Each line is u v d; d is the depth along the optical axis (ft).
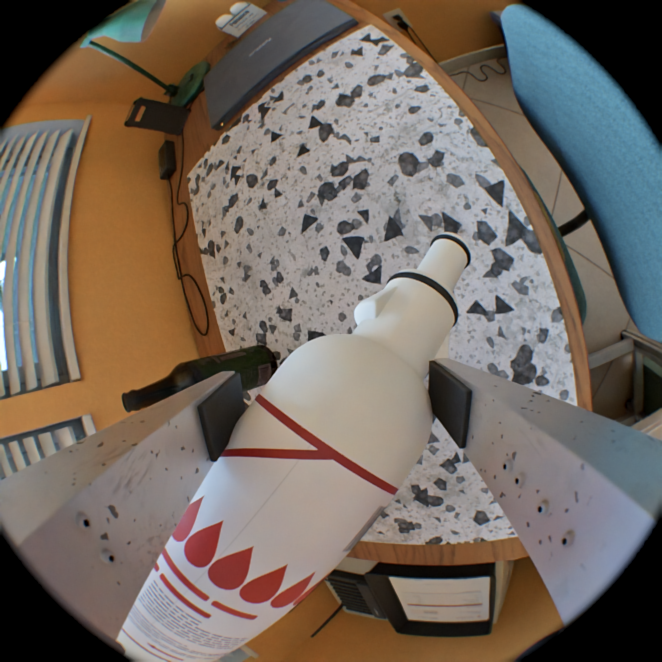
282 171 1.188
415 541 1.066
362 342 0.295
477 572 0.960
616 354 1.712
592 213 0.720
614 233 0.591
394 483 0.250
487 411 0.187
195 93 1.533
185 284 1.773
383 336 0.317
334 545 0.215
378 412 0.243
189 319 1.956
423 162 0.849
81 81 0.914
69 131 1.212
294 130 1.117
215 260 1.533
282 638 1.329
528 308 0.742
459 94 0.704
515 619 0.851
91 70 0.878
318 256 1.149
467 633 0.935
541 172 2.211
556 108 0.485
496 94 2.189
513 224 0.725
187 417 0.206
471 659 0.617
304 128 1.087
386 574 1.250
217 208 1.478
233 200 1.394
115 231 1.580
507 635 0.702
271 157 1.213
